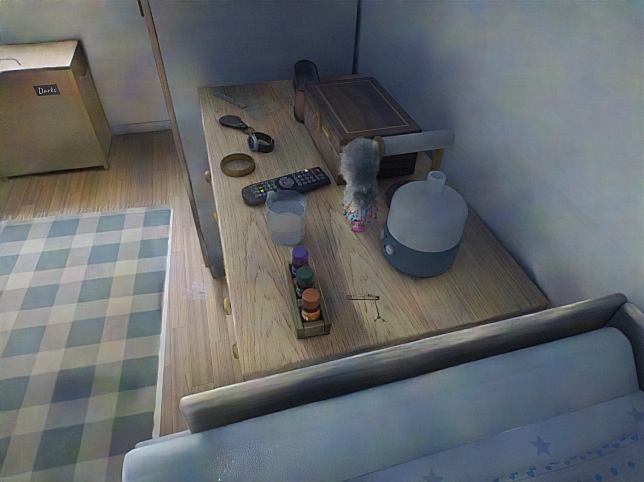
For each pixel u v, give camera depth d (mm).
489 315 636
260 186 824
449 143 734
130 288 1742
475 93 785
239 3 1125
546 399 461
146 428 1336
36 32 2166
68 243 1920
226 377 1475
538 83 634
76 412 1366
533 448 437
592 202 577
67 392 1414
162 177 2316
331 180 875
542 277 695
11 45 2110
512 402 453
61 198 2160
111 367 1484
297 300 615
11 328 1587
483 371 455
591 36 536
